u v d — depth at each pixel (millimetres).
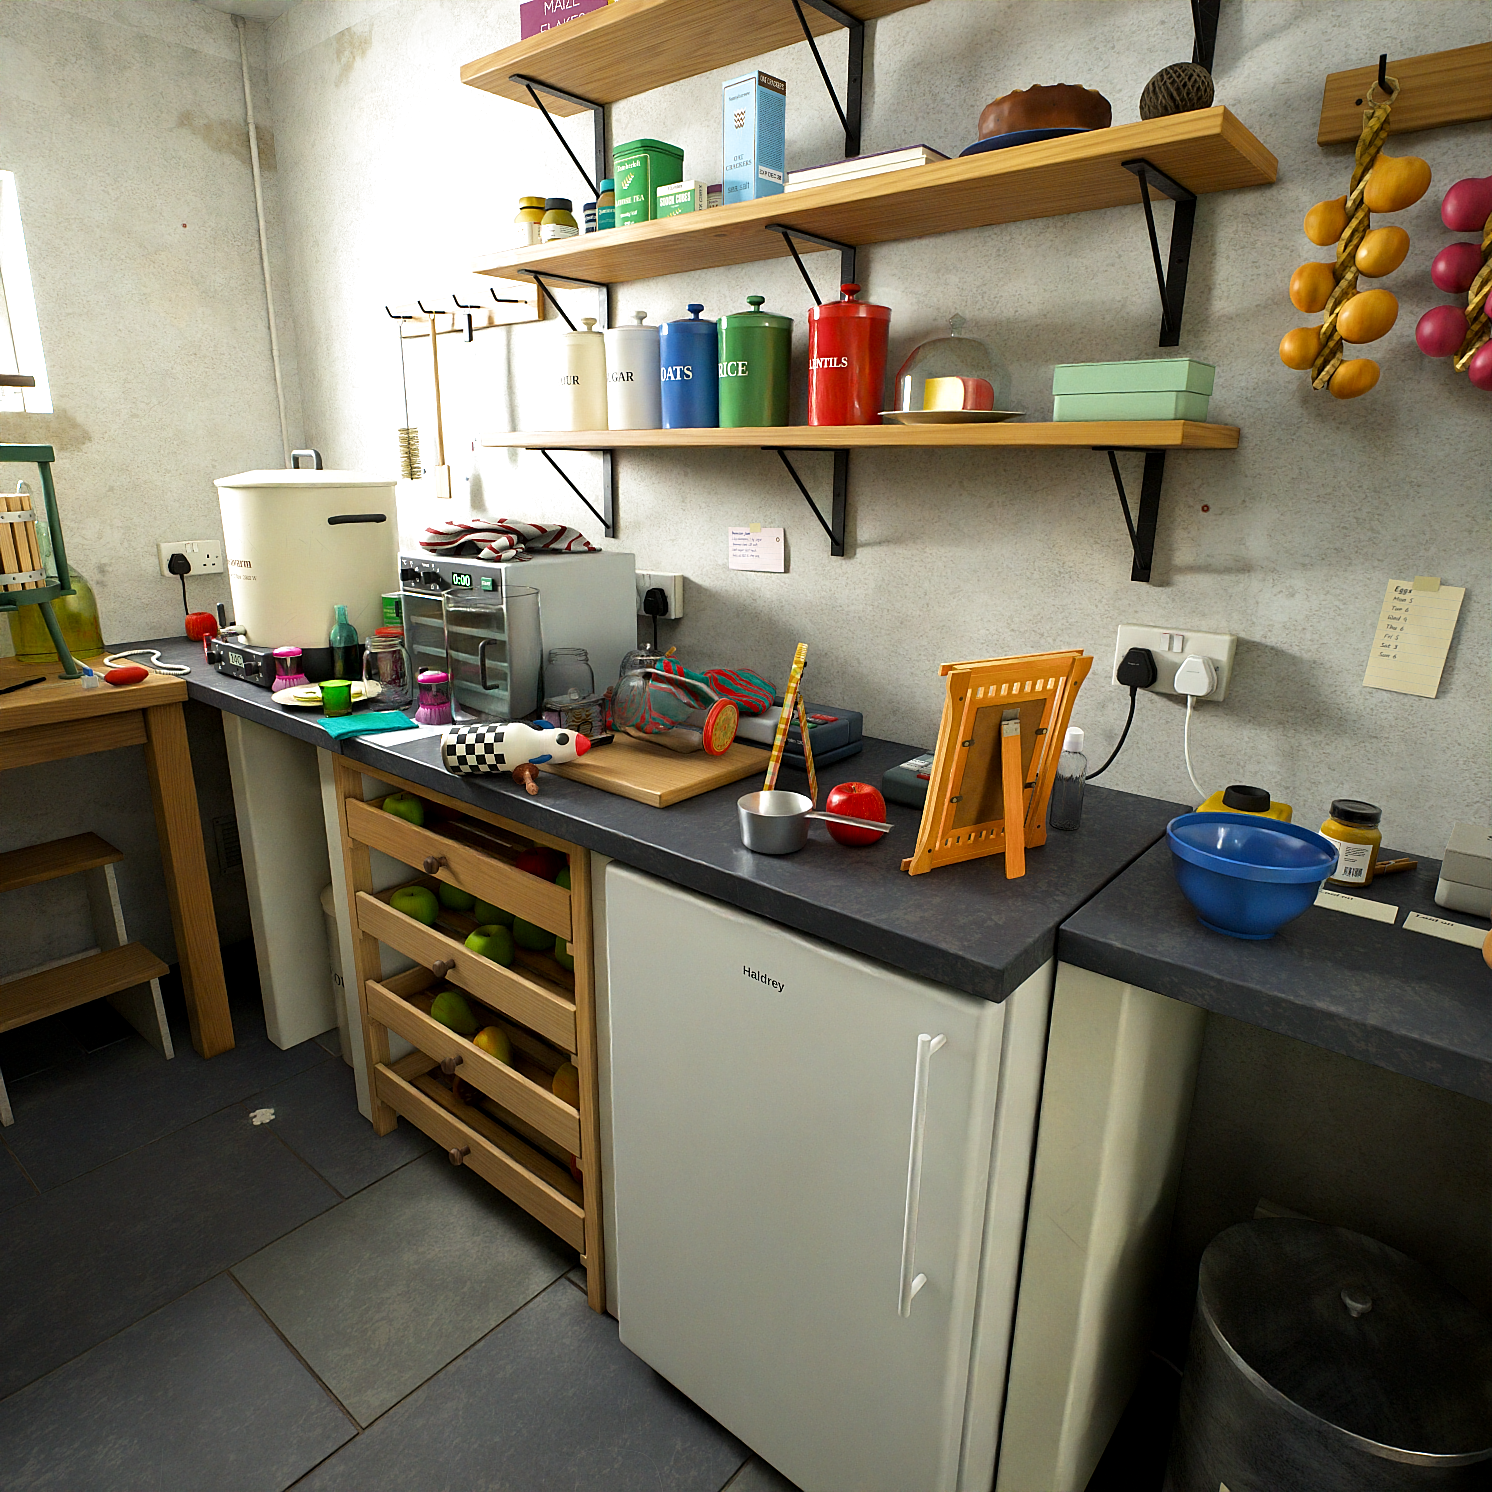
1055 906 1037
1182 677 1270
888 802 1350
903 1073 1023
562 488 2056
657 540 1911
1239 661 1276
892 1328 1111
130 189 2284
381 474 2491
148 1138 2002
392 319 2329
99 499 2353
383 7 2118
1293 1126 1354
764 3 1363
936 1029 984
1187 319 1234
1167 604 1322
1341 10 1070
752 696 1544
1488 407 1058
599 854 1363
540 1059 1781
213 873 2740
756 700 1528
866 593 1625
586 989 1433
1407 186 1004
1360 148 1035
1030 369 1374
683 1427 1414
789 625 1746
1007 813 1093
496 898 1539
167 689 2022
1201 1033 1333
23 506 1965
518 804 1361
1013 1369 1203
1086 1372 1189
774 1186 1191
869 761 1534
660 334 1575
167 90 2300
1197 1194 1468
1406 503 1123
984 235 1377
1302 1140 1350
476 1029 1850
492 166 1997
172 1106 2102
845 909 1026
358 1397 1453
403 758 1538
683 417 1581
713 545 1821
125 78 2232
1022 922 1000
